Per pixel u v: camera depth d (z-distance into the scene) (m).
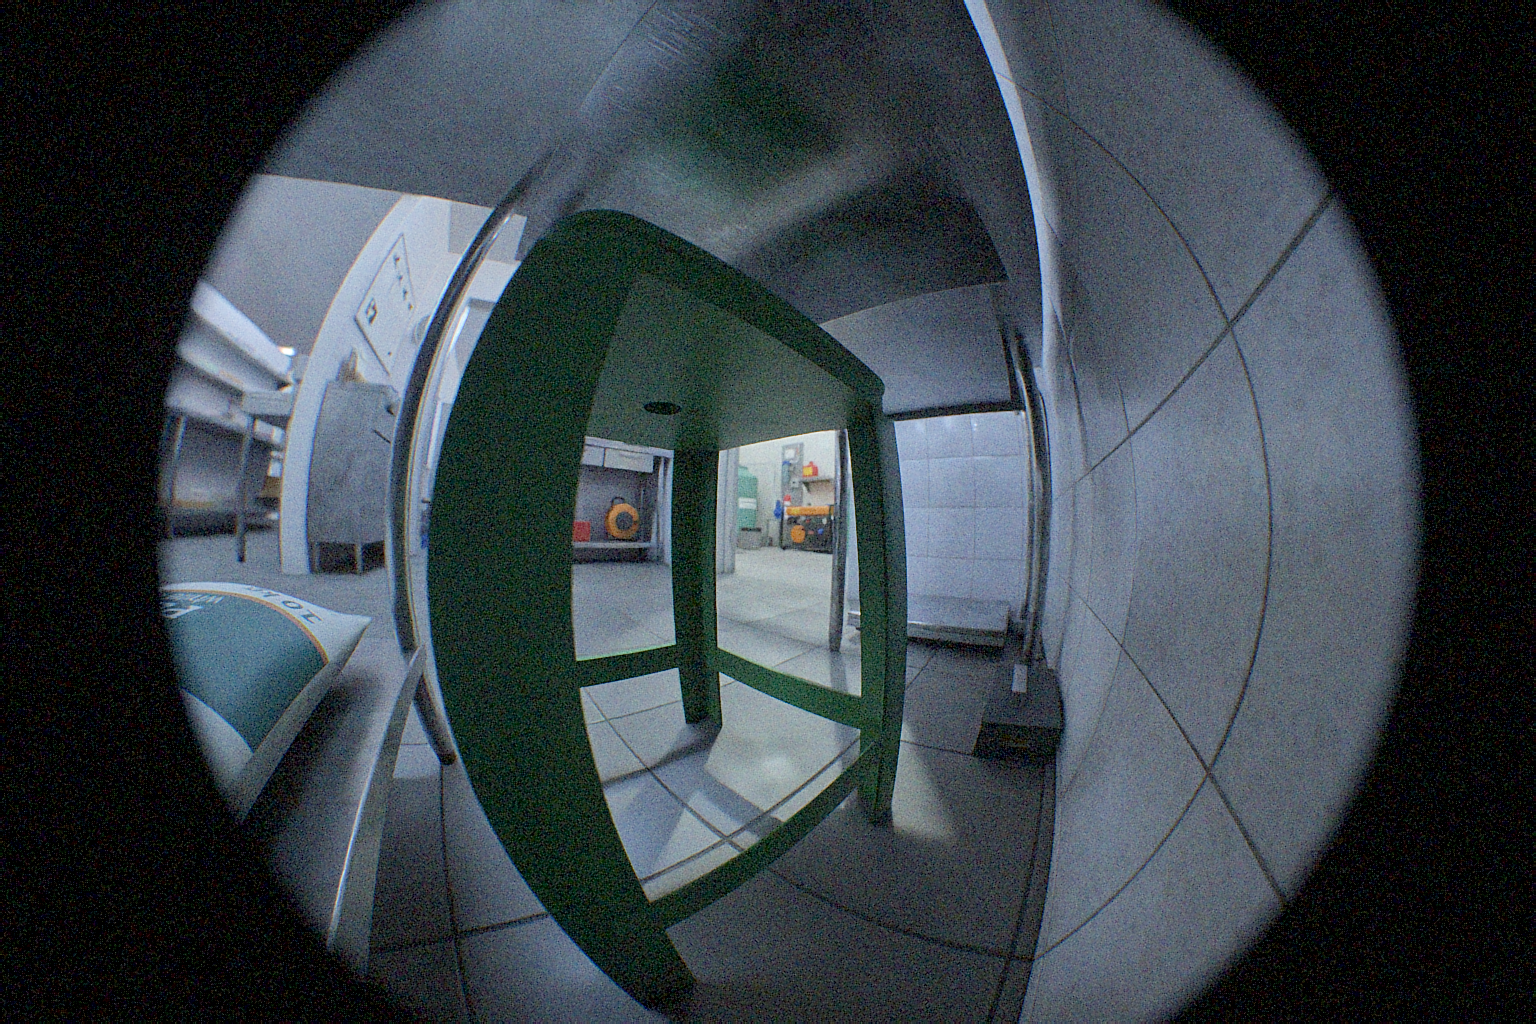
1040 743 0.262
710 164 0.190
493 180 0.120
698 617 0.453
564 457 0.075
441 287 0.936
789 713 0.501
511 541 0.061
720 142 0.160
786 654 0.794
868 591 0.285
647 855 0.160
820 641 0.900
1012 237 0.236
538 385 0.067
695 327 0.137
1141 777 0.057
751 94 0.100
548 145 0.117
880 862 0.169
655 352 0.158
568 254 0.066
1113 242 0.082
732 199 0.251
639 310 0.116
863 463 0.286
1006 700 0.362
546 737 0.057
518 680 0.056
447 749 0.146
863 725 0.284
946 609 0.928
